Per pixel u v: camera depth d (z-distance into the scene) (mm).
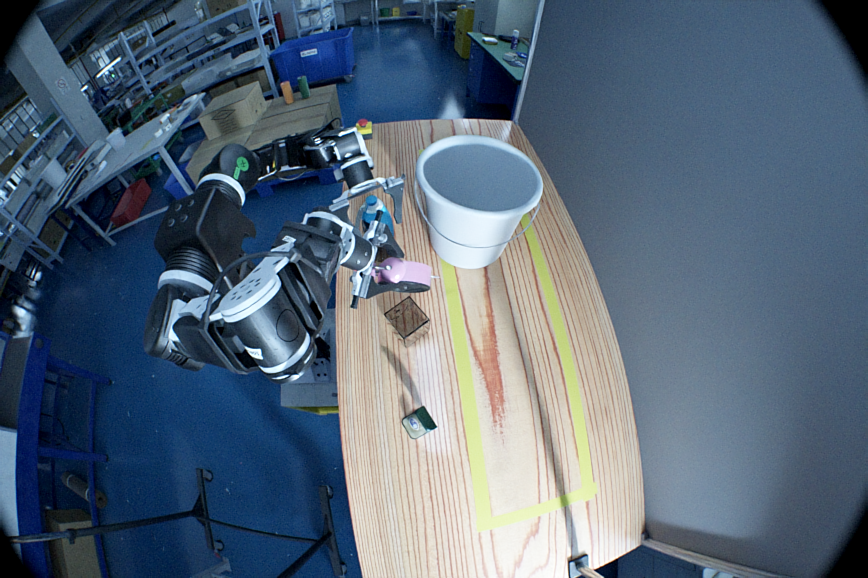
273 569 878
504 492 564
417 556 485
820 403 113
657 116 425
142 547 694
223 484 1079
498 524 525
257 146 1564
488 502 553
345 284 798
